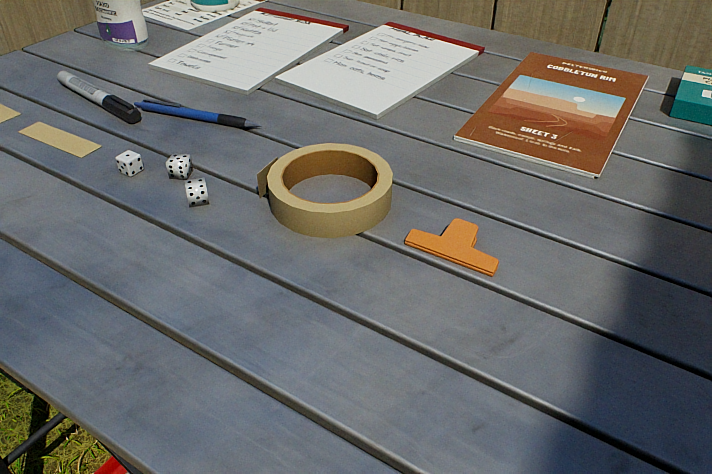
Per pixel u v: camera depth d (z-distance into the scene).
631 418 0.342
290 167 0.506
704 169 0.541
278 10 0.858
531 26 0.837
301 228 0.466
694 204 0.500
